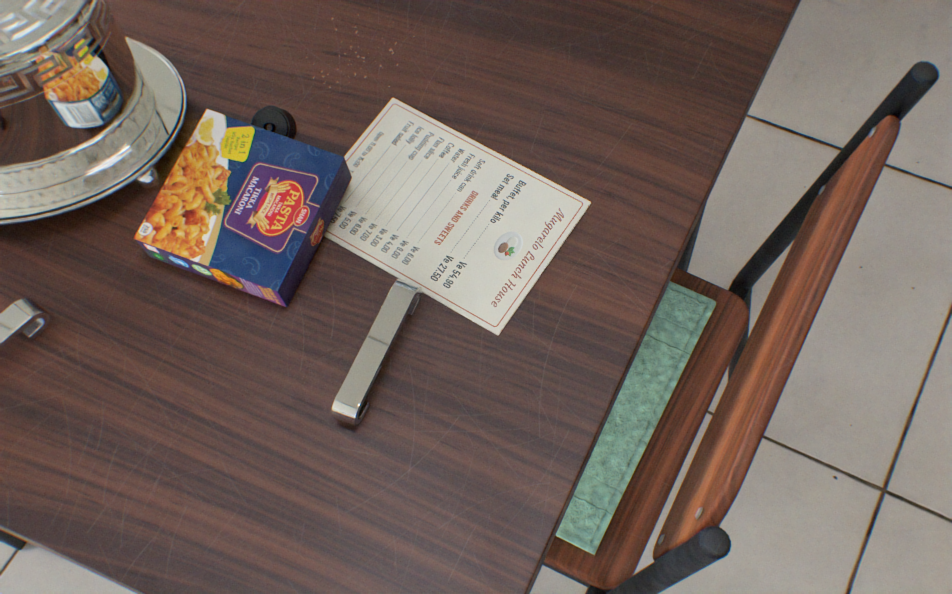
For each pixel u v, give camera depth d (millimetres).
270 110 1002
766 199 1860
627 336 933
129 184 1011
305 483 884
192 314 952
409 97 1047
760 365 899
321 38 1080
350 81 1056
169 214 950
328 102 1046
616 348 928
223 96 1052
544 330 937
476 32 1078
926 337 1744
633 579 930
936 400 1699
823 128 1919
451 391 915
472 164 1010
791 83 1962
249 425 907
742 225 1840
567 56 1063
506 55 1065
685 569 809
